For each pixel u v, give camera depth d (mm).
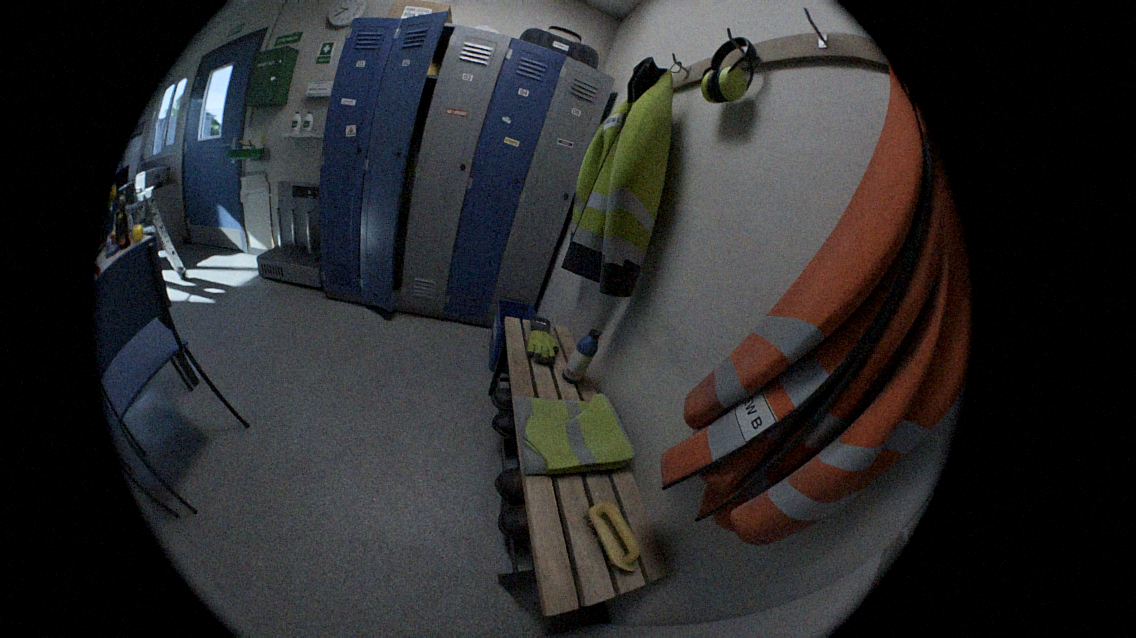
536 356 844
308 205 1331
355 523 514
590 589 288
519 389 719
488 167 1144
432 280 1442
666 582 331
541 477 490
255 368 757
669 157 634
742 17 247
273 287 1245
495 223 1318
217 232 1206
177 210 846
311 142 1161
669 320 586
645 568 332
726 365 314
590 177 796
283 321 1063
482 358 1439
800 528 126
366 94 802
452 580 476
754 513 164
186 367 443
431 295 1496
